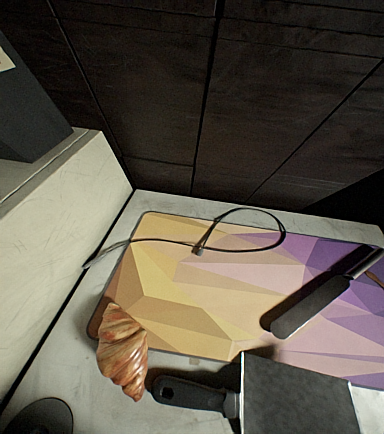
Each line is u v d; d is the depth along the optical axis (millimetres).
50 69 186
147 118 226
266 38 133
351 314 251
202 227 325
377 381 208
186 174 331
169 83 180
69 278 241
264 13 122
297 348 222
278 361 213
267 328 233
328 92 161
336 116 184
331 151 230
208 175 331
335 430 164
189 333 224
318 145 224
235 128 216
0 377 173
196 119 216
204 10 126
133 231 312
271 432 172
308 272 285
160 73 172
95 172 235
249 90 171
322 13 118
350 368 213
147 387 193
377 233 349
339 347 226
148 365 204
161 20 135
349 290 272
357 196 1505
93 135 216
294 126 200
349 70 144
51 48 167
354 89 160
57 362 200
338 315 249
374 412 193
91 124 253
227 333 226
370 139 204
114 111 224
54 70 187
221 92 177
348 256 309
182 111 208
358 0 111
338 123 191
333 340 230
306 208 1374
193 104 197
